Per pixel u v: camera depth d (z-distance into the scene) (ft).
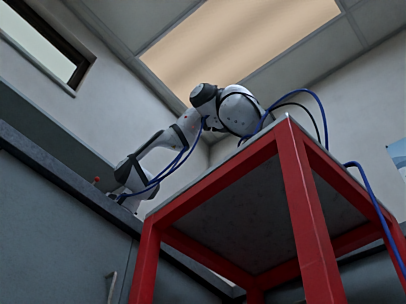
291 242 2.907
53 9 7.036
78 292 2.270
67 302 2.181
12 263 2.034
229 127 3.468
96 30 7.769
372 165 5.881
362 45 7.723
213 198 2.621
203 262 2.956
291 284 3.190
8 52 5.568
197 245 2.920
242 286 3.161
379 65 7.258
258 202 2.627
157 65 8.187
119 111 7.140
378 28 7.479
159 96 8.724
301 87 8.424
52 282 2.167
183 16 7.447
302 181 1.746
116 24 7.667
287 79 8.308
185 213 2.580
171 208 2.590
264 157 2.217
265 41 7.721
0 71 5.266
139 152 4.478
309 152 2.176
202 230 2.860
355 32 7.553
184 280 3.117
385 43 7.558
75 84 6.793
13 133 2.379
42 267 2.162
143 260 2.458
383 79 6.939
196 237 2.920
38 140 4.795
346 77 7.703
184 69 8.221
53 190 2.491
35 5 6.819
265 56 7.936
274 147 2.164
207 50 7.907
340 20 7.409
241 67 8.128
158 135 4.545
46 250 2.236
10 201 2.203
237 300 3.452
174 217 2.613
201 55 7.987
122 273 2.619
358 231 2.720
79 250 2.424
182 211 2.568
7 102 4.433
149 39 7.846
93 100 6.657
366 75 7.327
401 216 5.039
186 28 7.618
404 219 4.985
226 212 2.712
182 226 2.839
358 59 7.815
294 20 7.413
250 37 7.680
